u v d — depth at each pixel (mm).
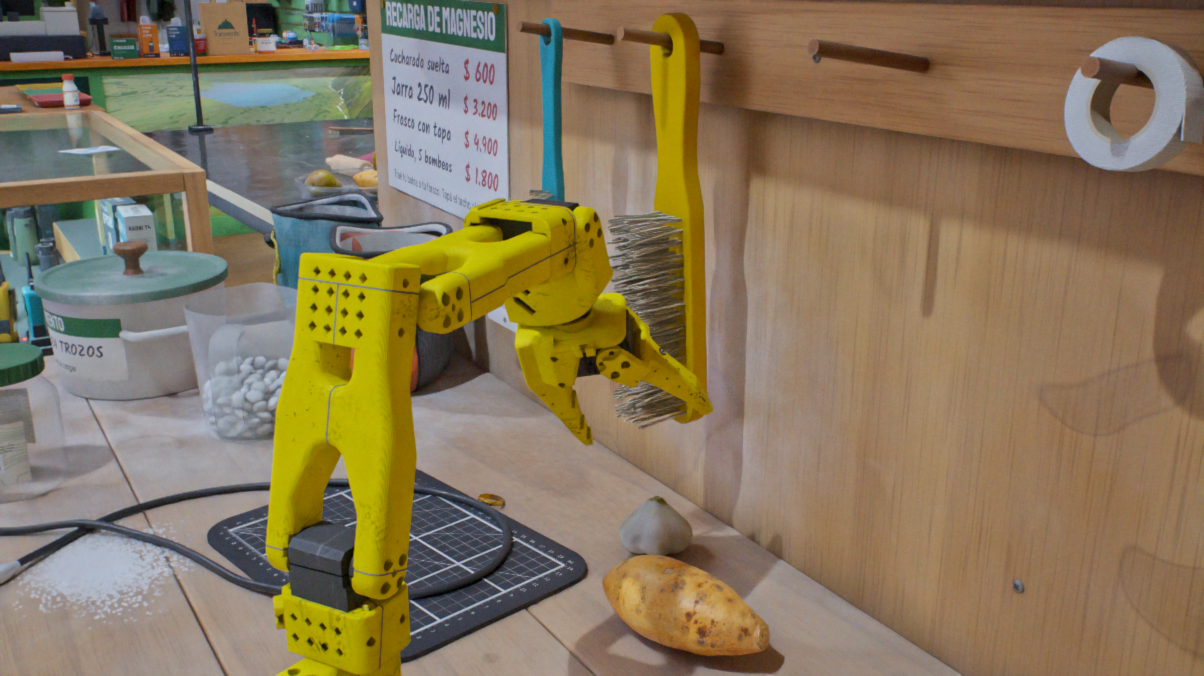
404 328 470
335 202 1262
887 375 657
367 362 463
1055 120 513
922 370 632
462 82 1079
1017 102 529
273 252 5466
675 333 745
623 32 667
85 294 1016
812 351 710
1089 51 493
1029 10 516
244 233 5874
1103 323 529
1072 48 500
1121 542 540
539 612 704
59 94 3271
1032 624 594
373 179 2319
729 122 744
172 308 1048
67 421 1008
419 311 485
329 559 475
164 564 761
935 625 656
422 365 1055
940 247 607
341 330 471
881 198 638
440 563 756
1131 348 519
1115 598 548
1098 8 487
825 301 692
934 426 631
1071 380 549
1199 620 511
